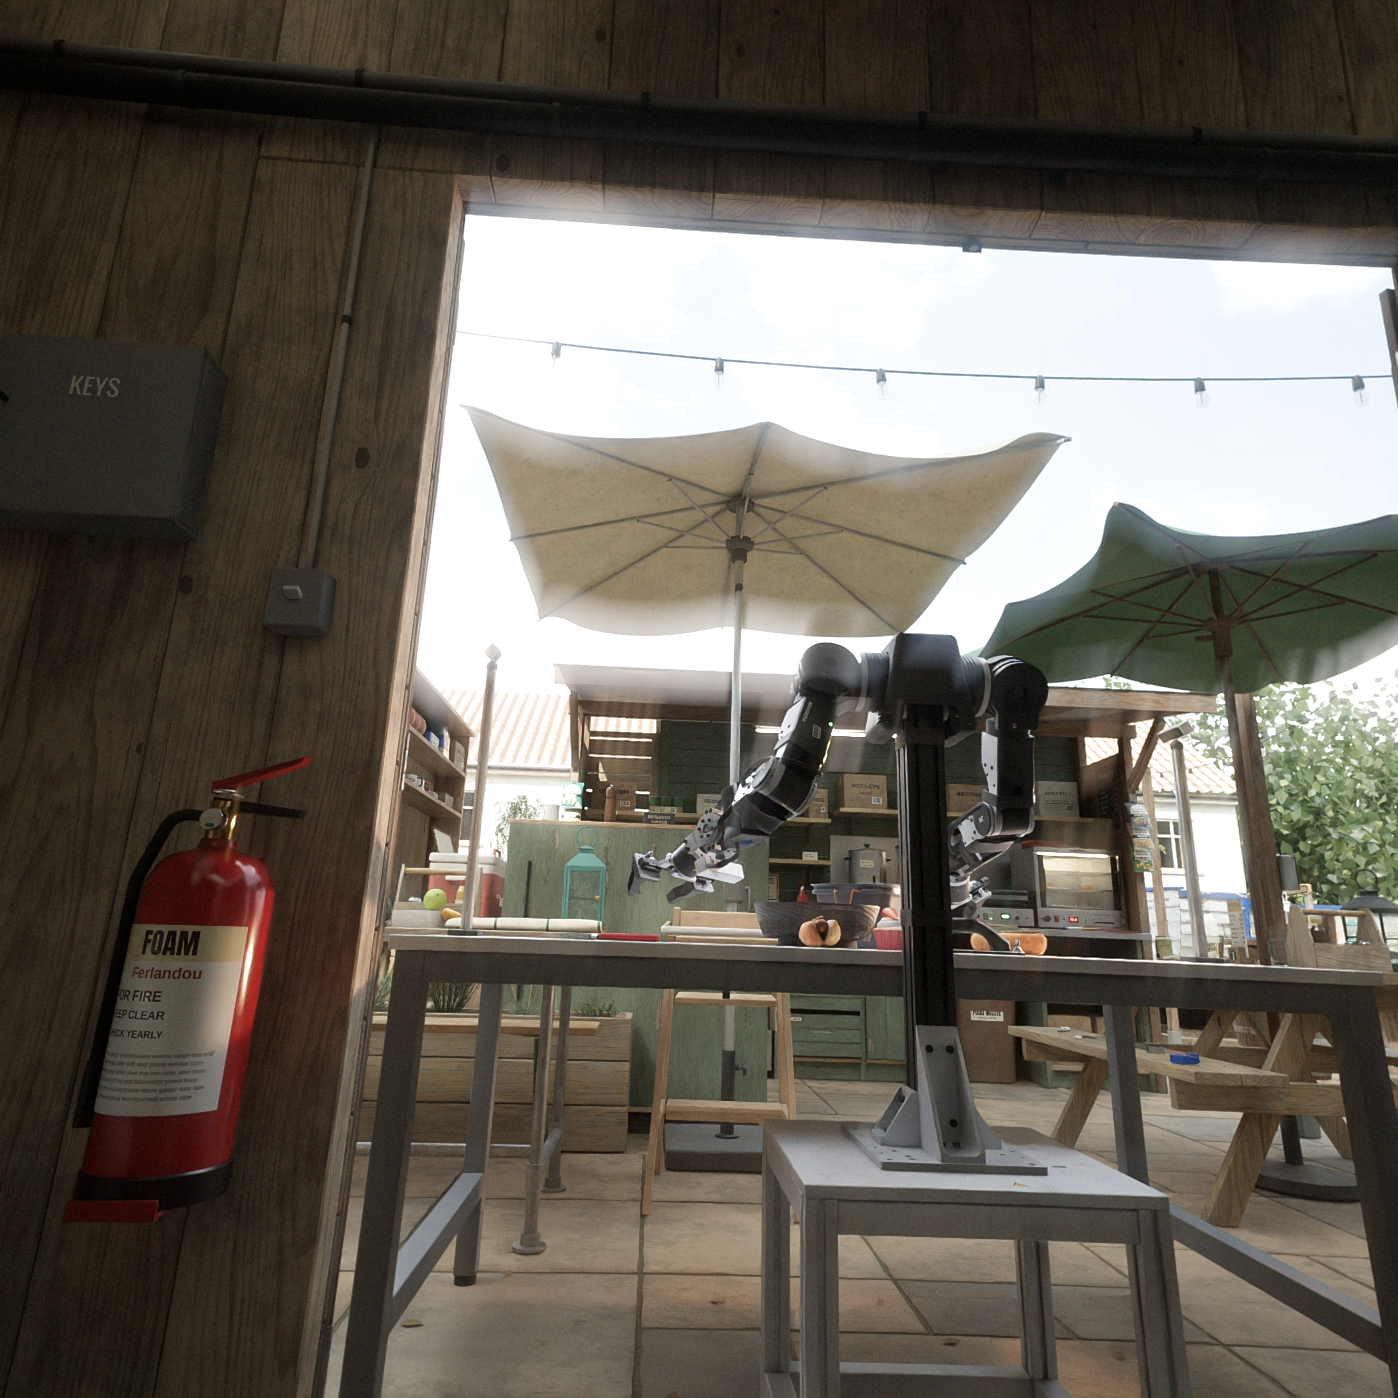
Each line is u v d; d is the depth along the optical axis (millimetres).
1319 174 1557
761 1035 3696
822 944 1503
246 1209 1111
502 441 3081
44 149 1496
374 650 1303
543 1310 1887
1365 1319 1437
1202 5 1707
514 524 3631
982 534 3524
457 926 2377
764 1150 1432
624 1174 2973
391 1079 1386
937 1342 1804
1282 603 3933
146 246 1459
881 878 5775
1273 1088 2746
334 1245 1166
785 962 1458
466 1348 1707
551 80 1589
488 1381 1587
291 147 1524
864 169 1574
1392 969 2879
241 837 1225
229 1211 1109
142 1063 993
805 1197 1077
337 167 1519
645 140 1519
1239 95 1655
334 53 1579
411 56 1586
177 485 1275
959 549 3757
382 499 1366
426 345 1440
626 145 1562
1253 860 3494
